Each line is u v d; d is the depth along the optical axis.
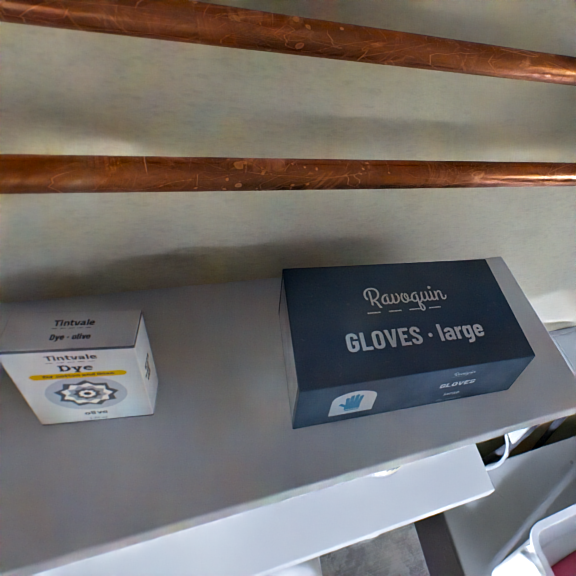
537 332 0.522
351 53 0.279
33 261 0.367
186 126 0.330
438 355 0.385
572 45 0.398
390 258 0.526
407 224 0.493
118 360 0.293
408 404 0.406
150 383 0.337
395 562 0.881
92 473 0.316
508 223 0.557
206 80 0.312
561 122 0.462
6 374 0.345
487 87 0.398
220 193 0.382
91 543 0.290
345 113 0.368
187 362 0.389
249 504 0.330
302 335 0.363
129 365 0.299
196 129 0.334
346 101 0.360
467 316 0.424
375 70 0.350
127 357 0.293
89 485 0.310
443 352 0.388
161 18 0.232
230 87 0.321
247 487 0.335
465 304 0.434
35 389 0.295
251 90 0.328
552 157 0.496
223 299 0.442
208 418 0.361
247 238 0.428
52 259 0.371
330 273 0.416
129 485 0.317
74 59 0.276
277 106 0.343
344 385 0.343
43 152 0.309
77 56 0.276
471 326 0.417
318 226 0.449
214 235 0.412
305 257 0.475
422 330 0.399
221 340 0.411
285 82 0.332
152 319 0.407
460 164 0.351
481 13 0.346
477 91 0.398
